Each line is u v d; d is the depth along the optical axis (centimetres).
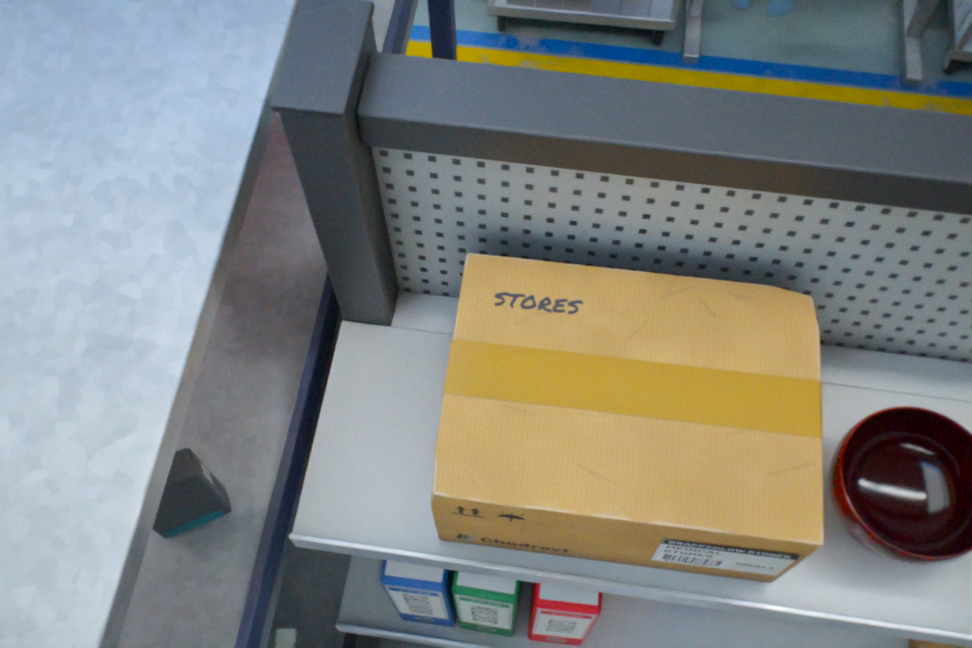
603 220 80.9
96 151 73.2
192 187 71.6
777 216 76.6
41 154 73.2
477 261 82.5
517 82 70.3
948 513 84.7
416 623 114.9
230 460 102.2
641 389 77.0
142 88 75.8
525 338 79.2
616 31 323.8
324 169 72.8
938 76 313.4
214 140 73.5
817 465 74.1
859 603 84.1
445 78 70.6
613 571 85.6
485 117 69.0
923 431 85.9
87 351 66.0
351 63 67.8
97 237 69.9
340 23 69.4
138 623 95.1
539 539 81.0
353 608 115.8
